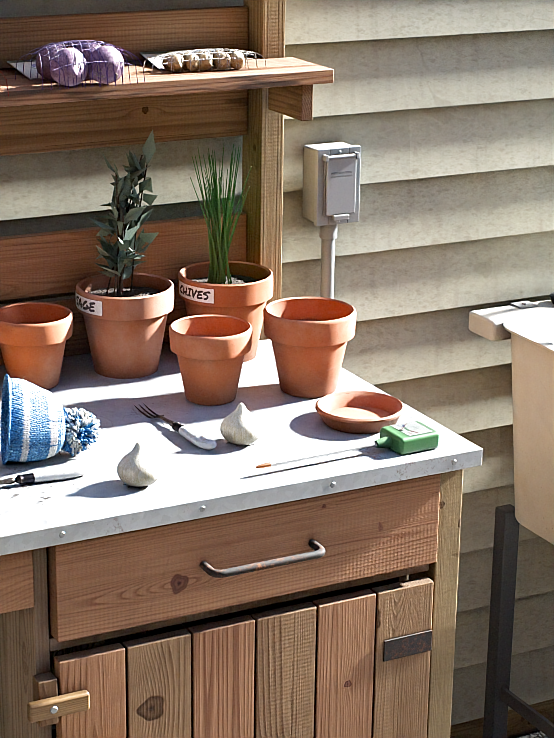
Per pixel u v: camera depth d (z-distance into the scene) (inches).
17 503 83.40
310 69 99.14
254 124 104.71
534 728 133.21
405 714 94.31
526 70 115.95
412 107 112.50
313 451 90.37
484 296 119.34
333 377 98.06
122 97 94.07
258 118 104.15
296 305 100.24
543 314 116.93
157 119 102.60
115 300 98.43
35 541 80.67
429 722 95.83
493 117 116.01
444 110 114.21
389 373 117.55
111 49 92.51
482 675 129.31
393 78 111.51
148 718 86.78
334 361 97.51
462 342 119.79
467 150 115.53
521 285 120.58
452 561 93.39
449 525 92.61
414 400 119.43
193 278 105.52
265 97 103.55
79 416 88.35
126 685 85.89
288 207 110.84
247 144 105.88
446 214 116.24
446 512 92.27
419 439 90.09
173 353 105.39
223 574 84.58
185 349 95.08
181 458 89.19
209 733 88.73
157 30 101.04
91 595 83.32
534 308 118.23
